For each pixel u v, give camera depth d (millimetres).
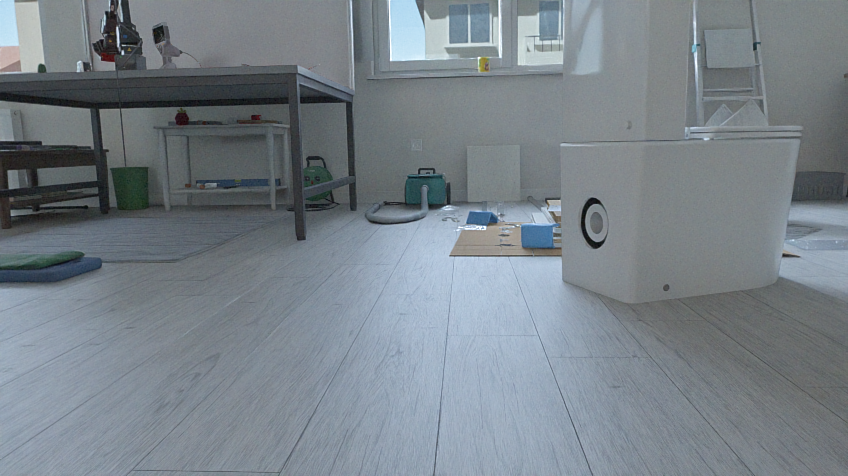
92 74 2695
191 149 4545
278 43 3895
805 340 1253
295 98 2653
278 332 1384
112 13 3066
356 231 3000
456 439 864
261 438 880
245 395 1034
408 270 2038
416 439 867
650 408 951
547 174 4402
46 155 3724
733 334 1301
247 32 3899
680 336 1295
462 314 1498
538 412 945
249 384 1082
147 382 1102
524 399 994
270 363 1186
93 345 1319
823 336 1275
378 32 4449
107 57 3292
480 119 4376
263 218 3606
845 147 4242
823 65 4173
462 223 3216
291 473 784
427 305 1589
